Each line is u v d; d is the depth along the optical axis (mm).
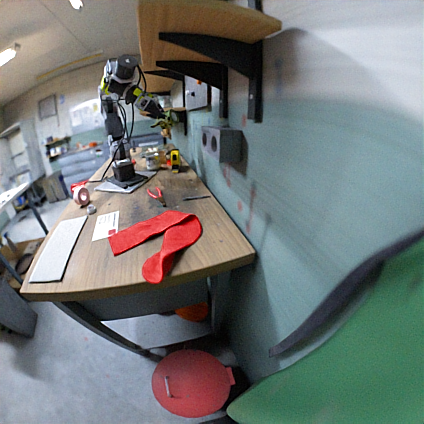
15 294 507
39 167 2124
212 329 725
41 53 617
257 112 239
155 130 2959
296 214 217
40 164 2154
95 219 429
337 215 150
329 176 152
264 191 285
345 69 86
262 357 378
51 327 650
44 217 1907
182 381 373
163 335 688
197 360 454
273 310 306
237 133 310
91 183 691
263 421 89
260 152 271
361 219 121
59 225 387
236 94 293
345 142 122
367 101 82
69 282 237
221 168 463
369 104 82
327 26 69
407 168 65
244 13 95
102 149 2144
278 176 240
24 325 459
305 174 187
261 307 360
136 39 1407
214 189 561
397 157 73
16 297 506
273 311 306
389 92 56
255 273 370
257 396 192
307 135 167
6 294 410
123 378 534
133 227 392
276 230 270
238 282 492
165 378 361
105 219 428
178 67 268
